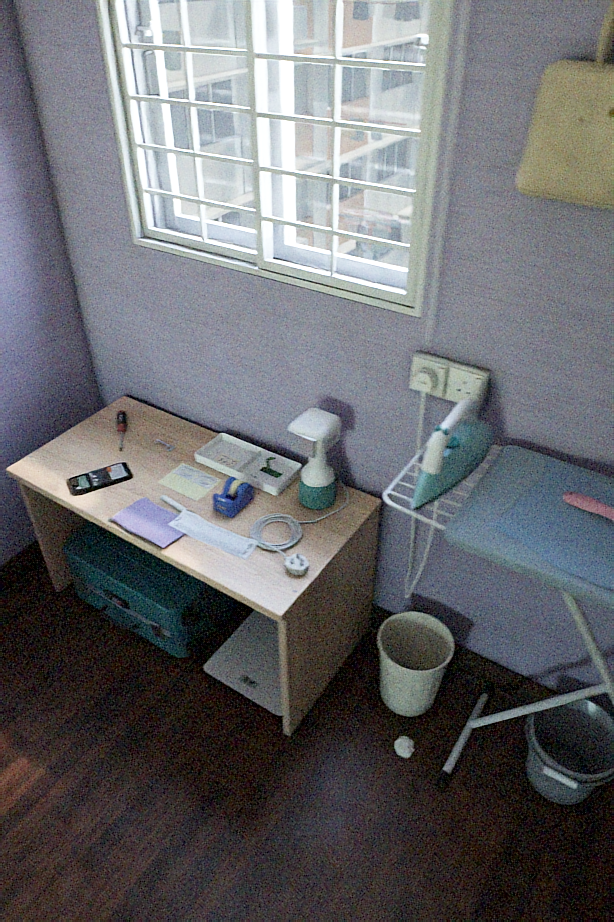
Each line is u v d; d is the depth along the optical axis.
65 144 1.843
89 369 2.320
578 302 1.285
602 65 0.998
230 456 2.004
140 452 2.032
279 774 1.795
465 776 1.785
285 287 1.671
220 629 2.182
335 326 1.647
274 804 1.731
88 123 1.755
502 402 1.494
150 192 1.801
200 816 1.707
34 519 2.102
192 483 1.911
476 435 1.414
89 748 1.856
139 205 1.847
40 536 2.148
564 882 1.574
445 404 1.584
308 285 1.631
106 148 1.765
